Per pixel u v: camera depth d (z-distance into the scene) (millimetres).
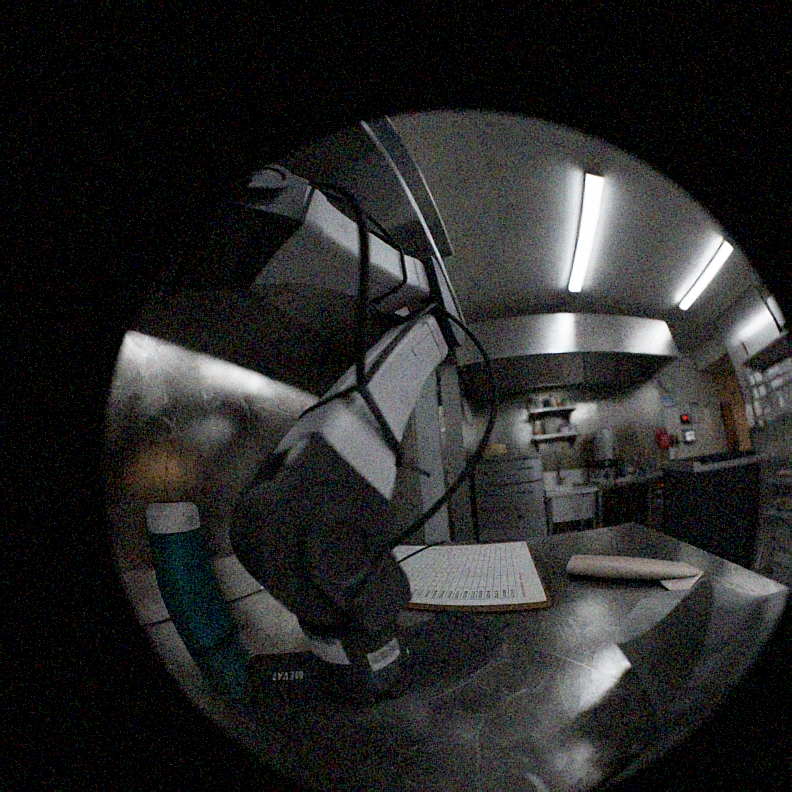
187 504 80
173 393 82
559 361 2166
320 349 362
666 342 1261
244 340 183
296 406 312
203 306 84
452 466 1798
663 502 1374
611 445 1863
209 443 150
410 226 162
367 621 67
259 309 192
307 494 63
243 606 130
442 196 560
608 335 1443
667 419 1982
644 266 798
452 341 223
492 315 1861
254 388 221
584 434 2305
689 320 1154
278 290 194
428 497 1822
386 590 83
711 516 594
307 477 64
